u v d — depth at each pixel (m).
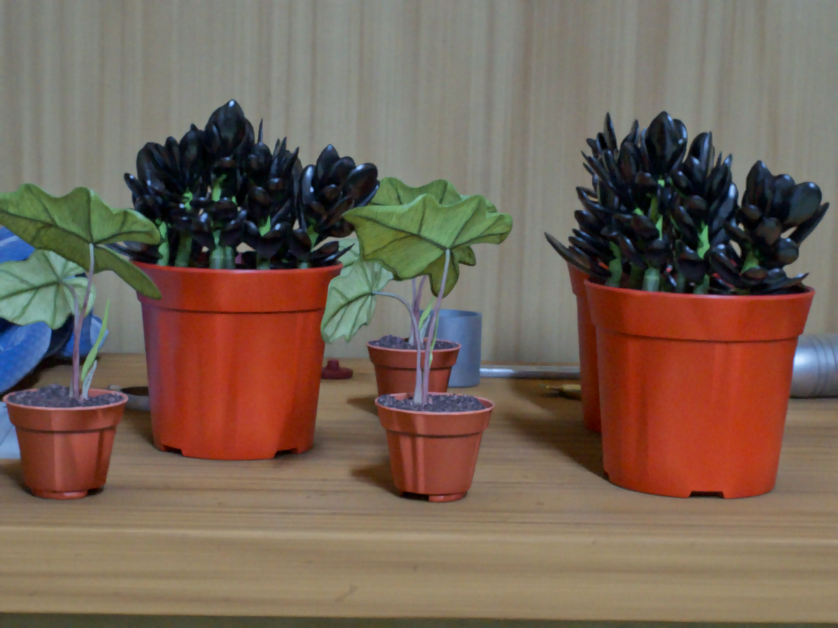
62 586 0.746
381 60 1.279
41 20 1.262
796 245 0.811
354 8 1.273
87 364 0.818
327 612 0.754
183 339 0.892
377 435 0.985
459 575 0.755
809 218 0.808
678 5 1.285
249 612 0.752
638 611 0.761
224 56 1.272
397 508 0.802
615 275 0.878
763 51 1.293
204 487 0.835
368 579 0.753
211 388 0.892
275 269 0.922
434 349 1.034
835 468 0.926
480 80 1.284
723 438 0.833
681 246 0.838
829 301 1.319
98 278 1.288
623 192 0.861
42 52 1.265
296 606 0.753
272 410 0.902
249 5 1.269
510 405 1.103
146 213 0.889
